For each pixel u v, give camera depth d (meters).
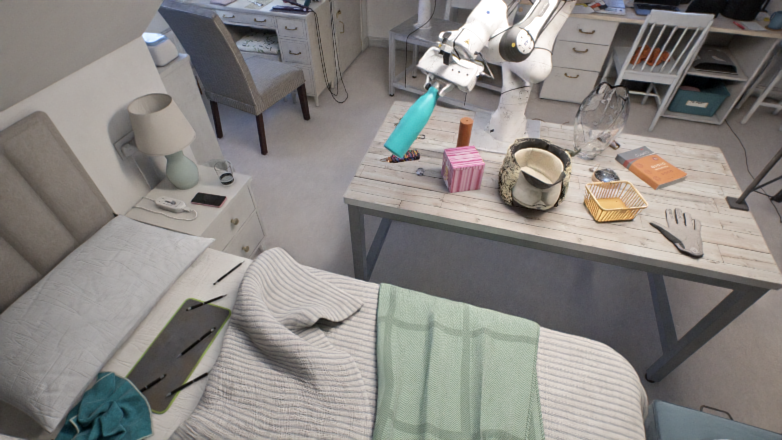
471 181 1.503
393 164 1.650
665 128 3.245
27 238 1.378
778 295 2.140
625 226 1.404
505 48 1.143
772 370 1.857
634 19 2.903
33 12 0.977
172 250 1.415
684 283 2.195
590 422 1.114
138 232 1.463
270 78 2.858
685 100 3.254
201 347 1.298
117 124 1.703
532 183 1.345
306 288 1.381
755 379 1.828
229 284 1.473
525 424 1.096
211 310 1.393
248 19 3.078
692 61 2.999
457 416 1.111
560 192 1.431
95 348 1.175
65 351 1.146
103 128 1.646
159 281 1.352
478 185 1.526
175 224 1.741
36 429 1.131
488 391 1.158
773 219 2.532
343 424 1.076
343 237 2.436
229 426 1.061
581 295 2.144
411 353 1.240
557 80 3.381
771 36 2.732
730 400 1.764
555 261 2.304
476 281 2.209
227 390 1.129
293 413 1.099
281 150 3.052
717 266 1.282
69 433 1.104
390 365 1.175
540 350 1.260
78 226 1.549
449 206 1.476
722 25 2.819
